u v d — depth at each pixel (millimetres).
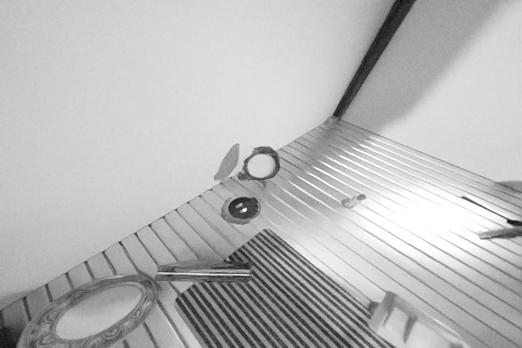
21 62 158
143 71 222
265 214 550
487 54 438
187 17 208
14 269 334
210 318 389
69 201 297
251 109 418
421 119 639
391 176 646
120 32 182
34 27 148
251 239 498
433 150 691
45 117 196
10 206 244
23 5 138
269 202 577
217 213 553
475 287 428
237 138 476
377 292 422
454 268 454
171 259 467
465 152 625
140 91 237
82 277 441
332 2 327
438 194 597
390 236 507
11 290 372
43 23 149
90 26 167
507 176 596
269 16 271
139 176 355
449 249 484
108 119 238
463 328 383
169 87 257
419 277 442
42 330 260
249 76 337
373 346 361
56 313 286
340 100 758
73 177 269
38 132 202
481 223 532
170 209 543
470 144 598
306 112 632
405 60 548
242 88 349
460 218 542
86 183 291
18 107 177
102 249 473
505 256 473
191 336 372
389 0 434
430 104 589
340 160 697
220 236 506
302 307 401
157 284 432
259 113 451
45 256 359
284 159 706
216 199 584
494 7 386
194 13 209
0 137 186
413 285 431
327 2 320
